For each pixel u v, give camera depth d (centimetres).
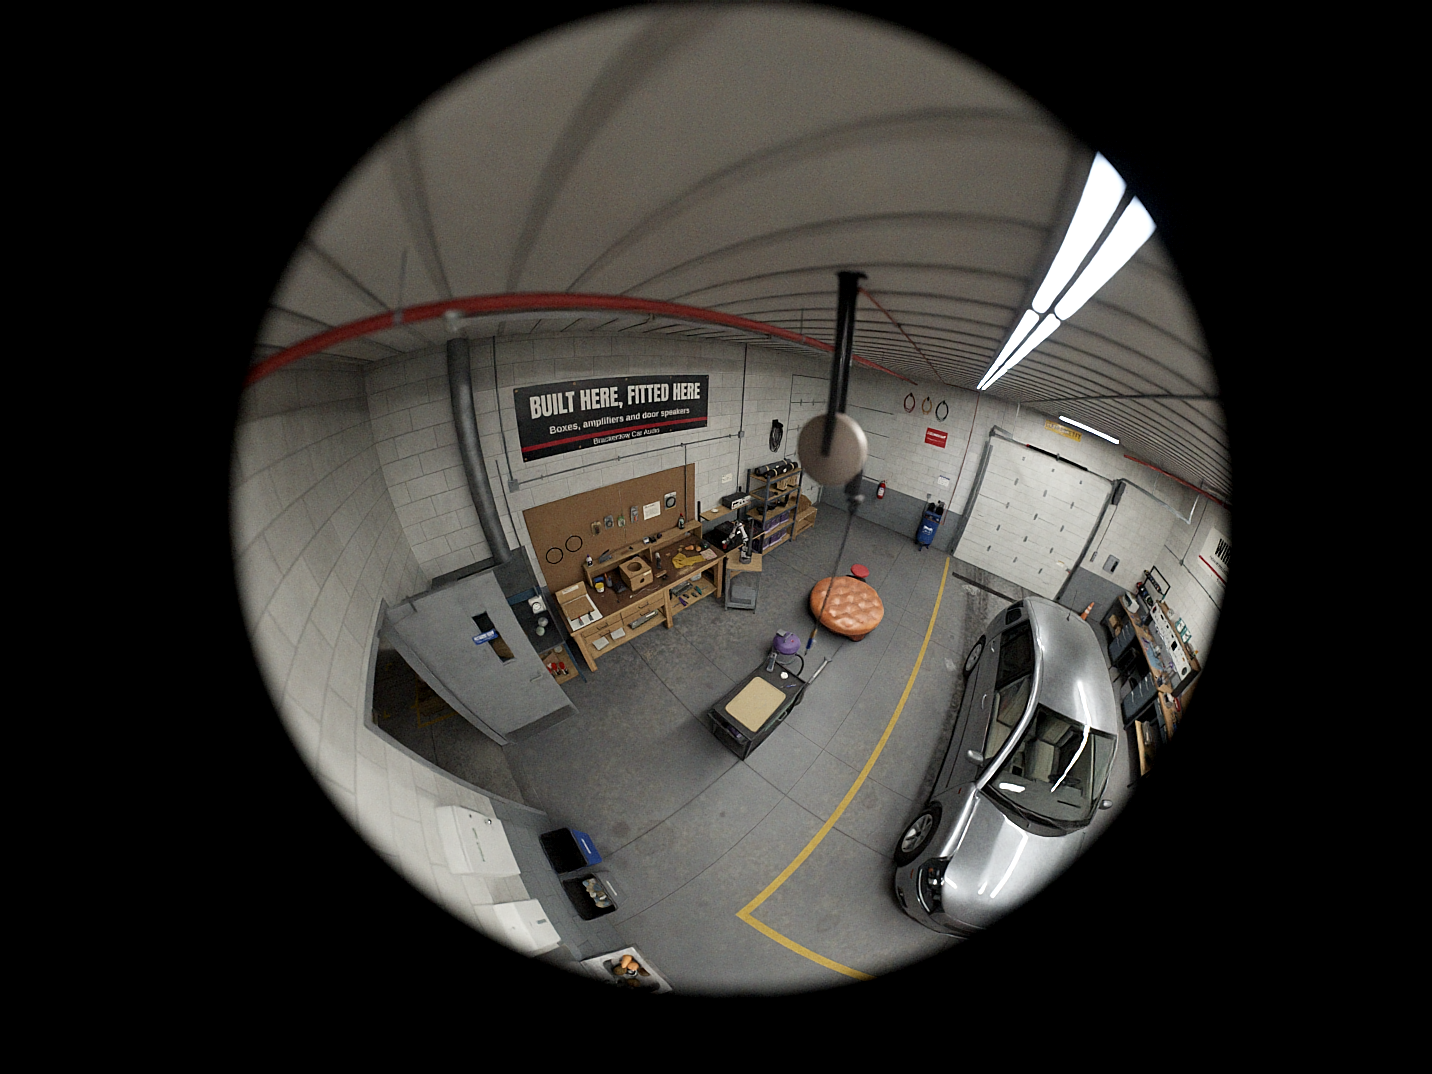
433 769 51.0
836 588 396.4
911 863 67.6
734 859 113.3
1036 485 364.1
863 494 679.6
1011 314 62.3
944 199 25.9
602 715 237.1
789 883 88.4
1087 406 123.1
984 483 451.0
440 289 53.0
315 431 40.9
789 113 16.2
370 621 67.1
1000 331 84.6
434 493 168.9
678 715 251.9
